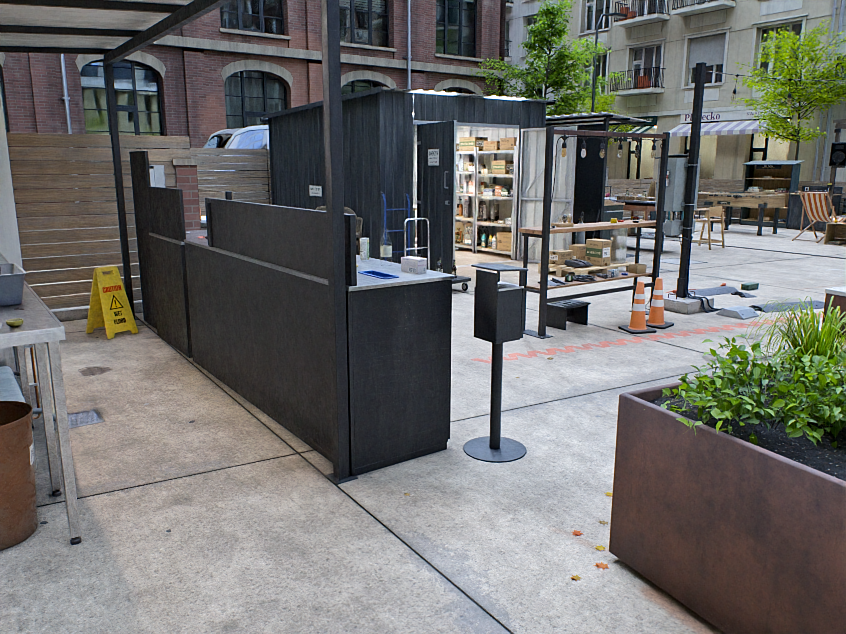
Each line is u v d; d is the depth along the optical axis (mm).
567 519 2963
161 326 6009
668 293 7533
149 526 2898
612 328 6442
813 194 13693
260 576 2548
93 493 3188
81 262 6692
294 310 3672
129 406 4337
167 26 4630
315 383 3568
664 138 6633
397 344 3379
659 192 6777
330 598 2419
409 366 3447
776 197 14988
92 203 6658
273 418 4110
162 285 5815
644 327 6313
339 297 3142
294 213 3572
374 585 2495
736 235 15093
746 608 2113
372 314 3263
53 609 2356
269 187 12581
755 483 2041
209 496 3162
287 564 2625
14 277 2943
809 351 2563
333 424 3295
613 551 2636
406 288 3352
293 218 3589
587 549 2731
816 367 2350
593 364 5274
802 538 1922
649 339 6035
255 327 4169
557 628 2265
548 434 3899
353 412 3298
